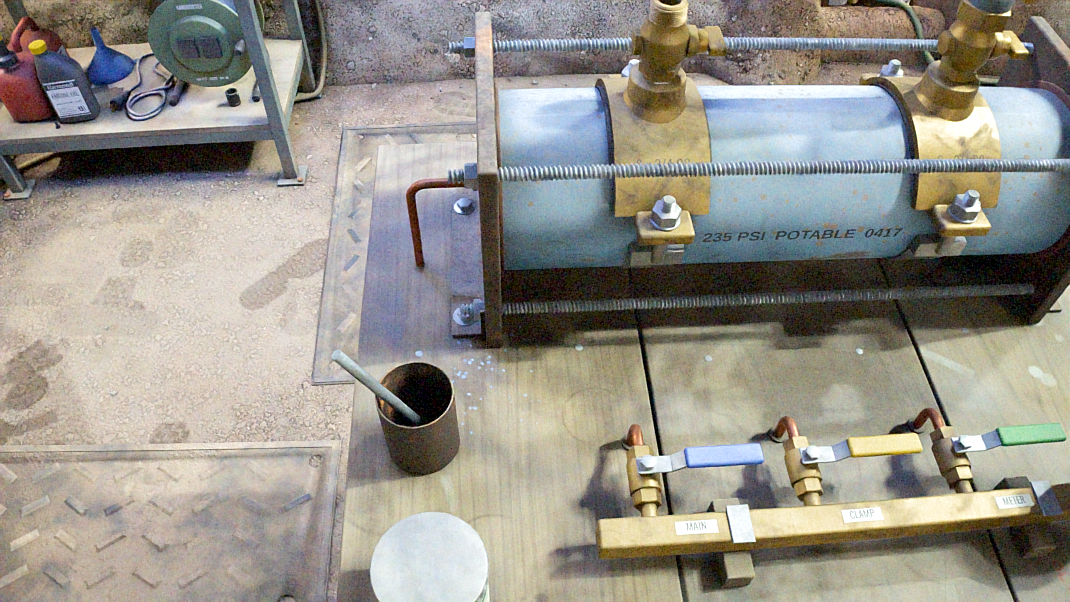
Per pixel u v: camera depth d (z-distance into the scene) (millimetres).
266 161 2241
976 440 660
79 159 2250
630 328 809
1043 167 661
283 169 2154
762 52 2443
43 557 1502
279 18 2324
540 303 779
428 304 825
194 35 1947
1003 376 775
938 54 2574
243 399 1748
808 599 636
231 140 2067
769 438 731
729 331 808
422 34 2404
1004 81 832
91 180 2192
